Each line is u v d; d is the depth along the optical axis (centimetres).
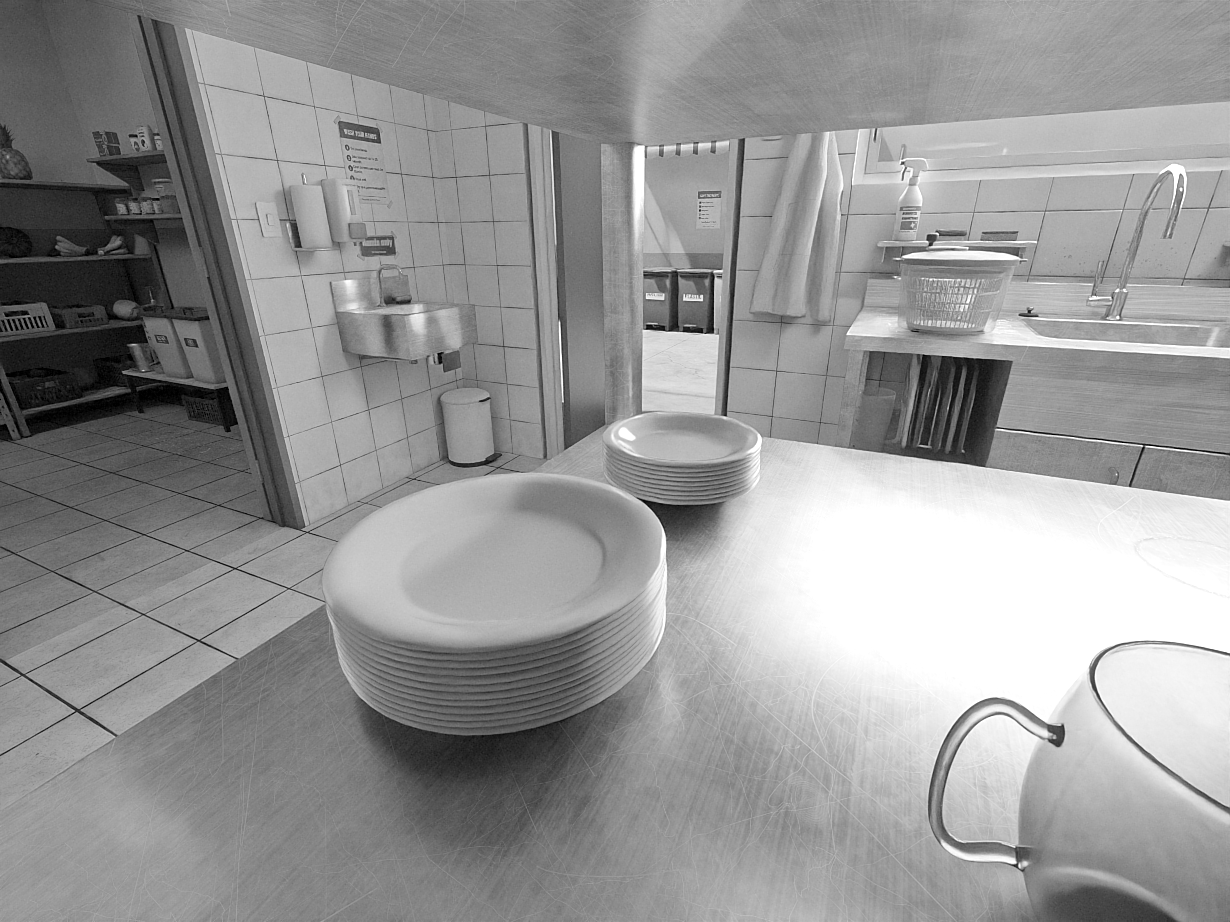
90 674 159.5
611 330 67.1
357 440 256.3
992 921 20.0
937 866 21.7
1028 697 29.5
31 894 21.0
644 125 50.0
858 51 29.8
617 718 28.4
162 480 285.7
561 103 41.2
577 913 20.3
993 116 47.3
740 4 23.5
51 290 384.9
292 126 208.4
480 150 262.0
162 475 291.7
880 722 28.1
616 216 62.2
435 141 270.3
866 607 36.7
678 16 24.8
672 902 20.6
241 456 315.9
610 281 65.1
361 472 261.1
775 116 46.5
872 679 30.8
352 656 26.6
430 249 278.0
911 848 22.4
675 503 47.6
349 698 29.8
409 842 22.7
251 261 202.7
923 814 23.6
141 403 417.7
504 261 276.6
